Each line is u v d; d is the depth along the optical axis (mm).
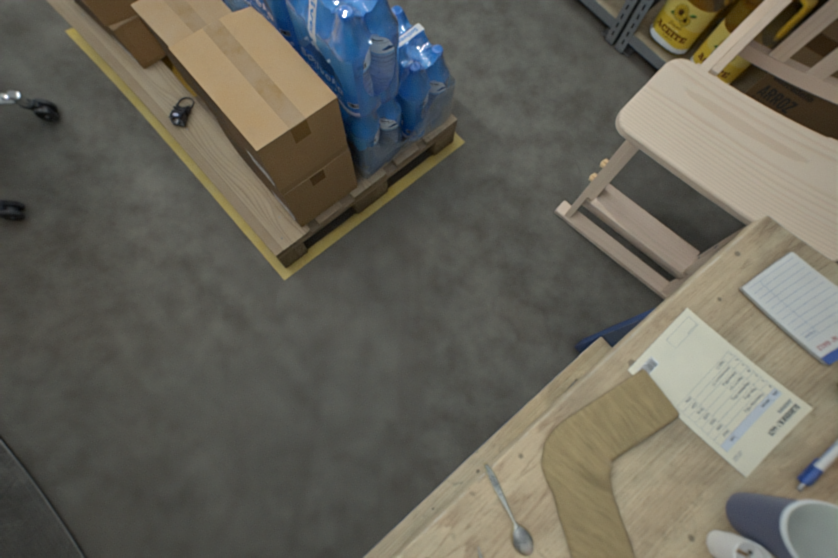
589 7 1982
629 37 1924
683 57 1882
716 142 1113
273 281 1731
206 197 1807
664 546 715
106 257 1741
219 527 1528
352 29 1106
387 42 1181
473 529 714
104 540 1519
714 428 757
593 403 757
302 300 1716
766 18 1171
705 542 718
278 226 1631
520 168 1865
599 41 2017
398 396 1638
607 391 768
